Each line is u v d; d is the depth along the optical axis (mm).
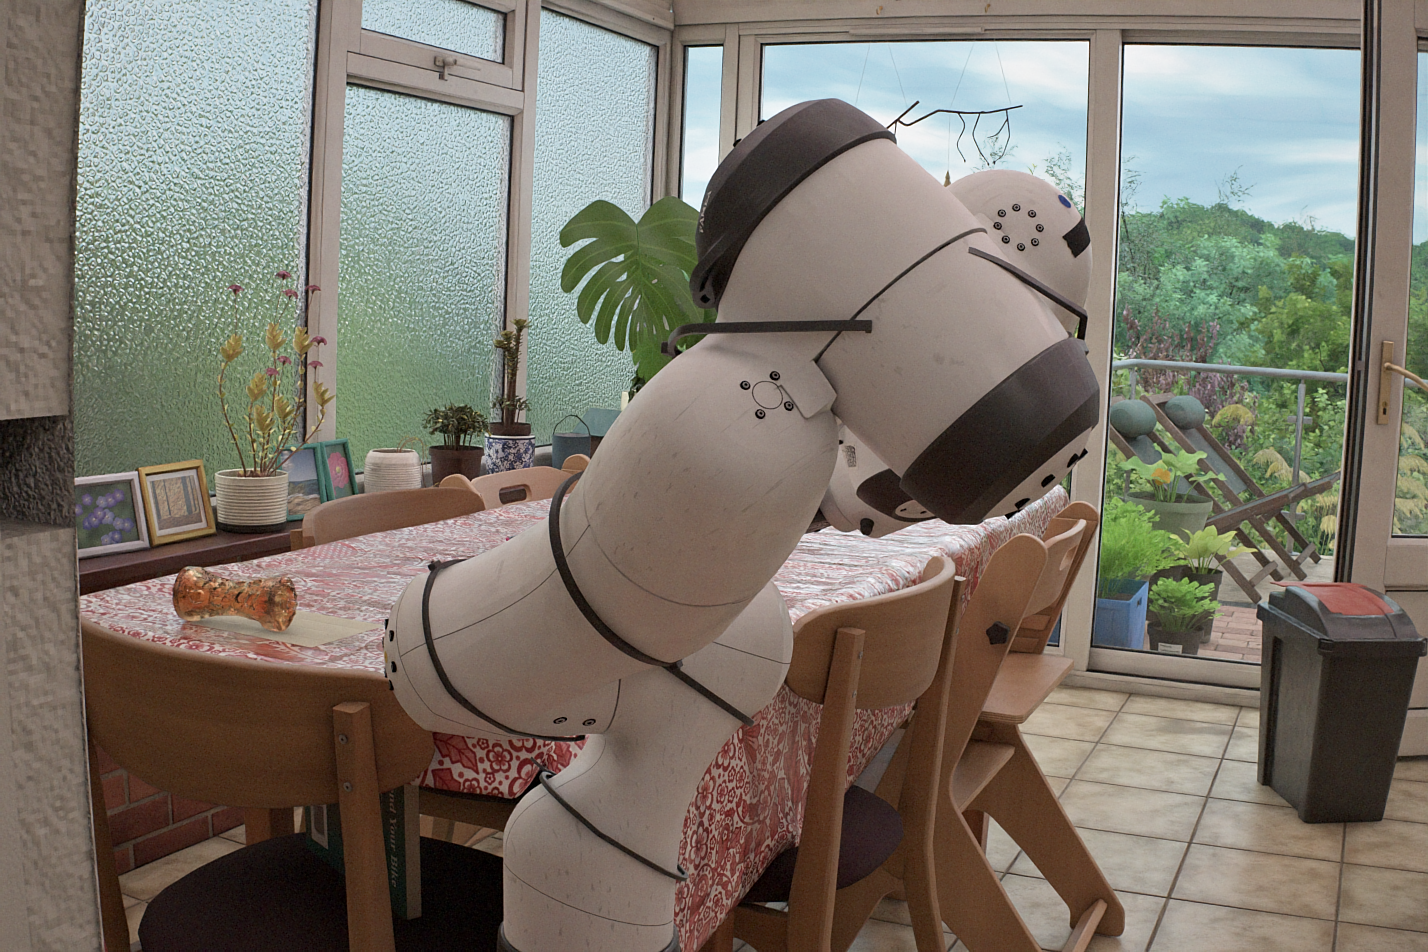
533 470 2836
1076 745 3759
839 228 647
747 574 703
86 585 2465
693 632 757
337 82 3228
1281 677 3355
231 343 2831
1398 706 3099
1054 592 2319
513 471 2781
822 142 657
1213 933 2570
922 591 1719
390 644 848
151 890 2559
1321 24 3875
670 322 4114
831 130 661
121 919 1451
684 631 753
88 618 1506
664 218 4121
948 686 1970
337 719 1232
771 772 1626
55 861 126
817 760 1640
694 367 666
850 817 1876
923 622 1740
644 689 868
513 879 894
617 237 4095
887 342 642
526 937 888
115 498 2649
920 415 644
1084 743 3778
